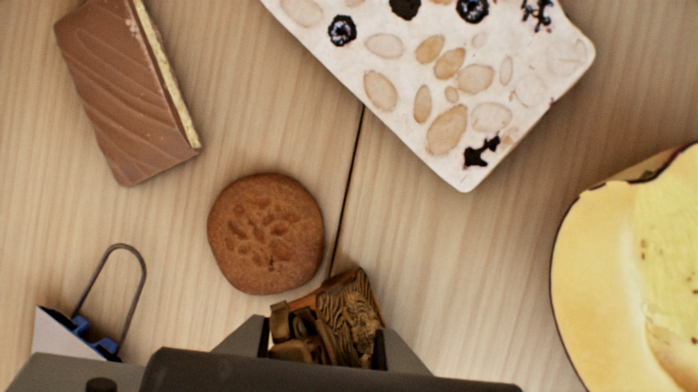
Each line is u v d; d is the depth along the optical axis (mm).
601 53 293
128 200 357
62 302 373
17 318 382
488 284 316
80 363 198
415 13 298
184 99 344
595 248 267
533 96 289
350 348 293
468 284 318
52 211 369
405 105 303
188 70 342
